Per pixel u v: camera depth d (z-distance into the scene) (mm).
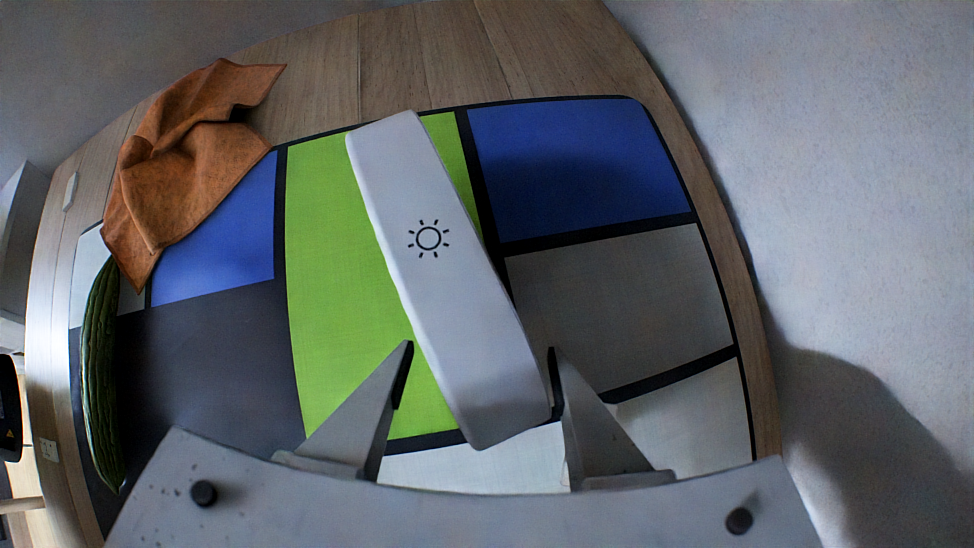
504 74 263
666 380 198
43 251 190
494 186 229
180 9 300
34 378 144
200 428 171
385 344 197
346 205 220
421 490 57
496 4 295
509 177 231
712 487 53
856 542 89
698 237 228
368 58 263
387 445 181
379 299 204
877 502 86
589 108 254
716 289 217
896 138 85
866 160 113
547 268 215
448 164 232
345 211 219
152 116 215
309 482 54
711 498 51
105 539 113
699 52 234
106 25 220
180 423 169
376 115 244
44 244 192
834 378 157
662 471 80
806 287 185
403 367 128
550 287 212
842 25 90
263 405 181
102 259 196
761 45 167
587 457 90
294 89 251
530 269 214
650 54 301
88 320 146
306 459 81
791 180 183
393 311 203
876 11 60
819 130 146
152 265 197
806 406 183
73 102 284
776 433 190
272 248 209
